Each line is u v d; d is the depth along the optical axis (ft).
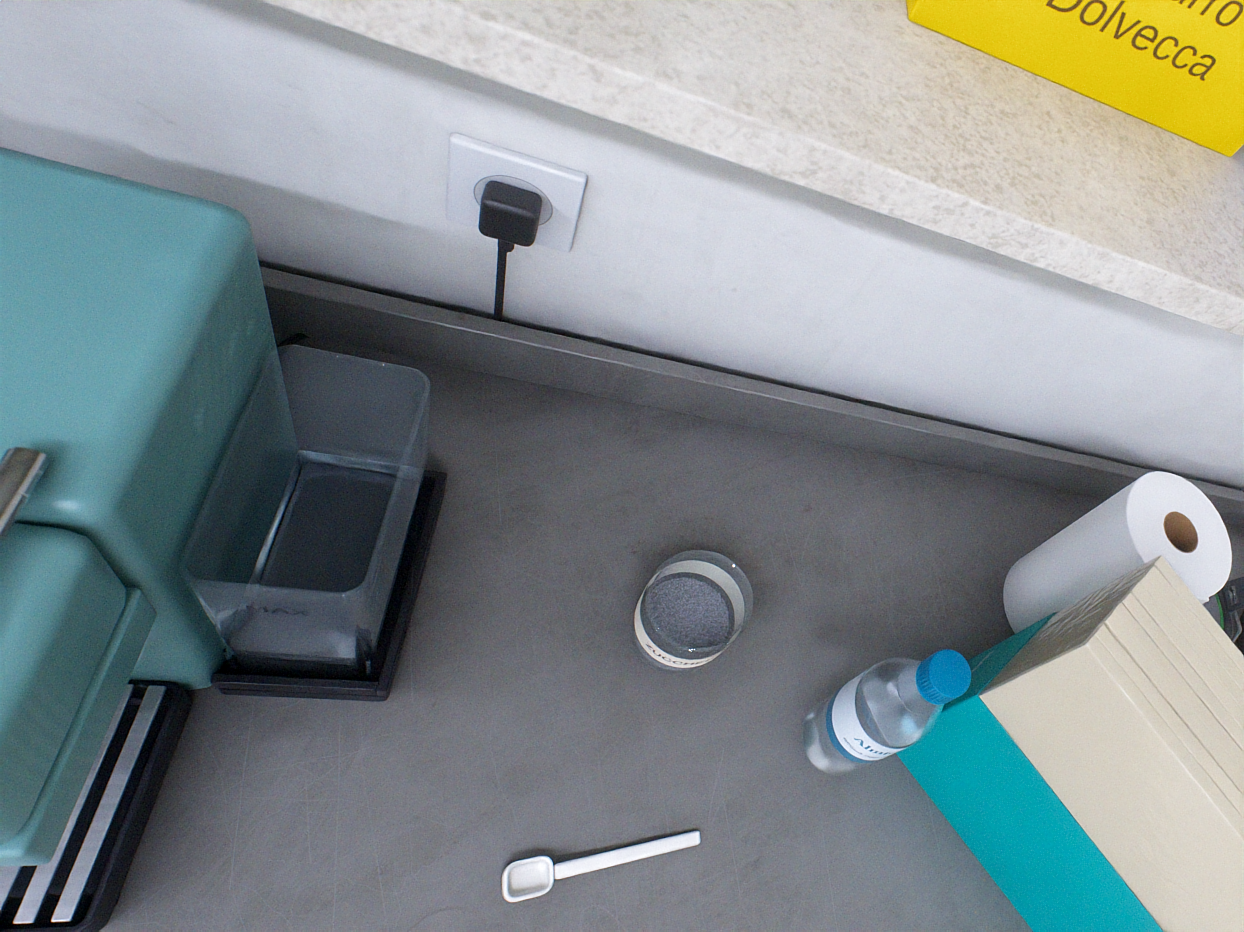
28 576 1.035
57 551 1.061
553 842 1.957
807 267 2.319
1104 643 1.764
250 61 1.694
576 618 2.204
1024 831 2.204
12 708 0.994
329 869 1.748
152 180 1.925
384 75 1.739
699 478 2.555
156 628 1.434
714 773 2.195
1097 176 1.245
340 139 1.864
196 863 1.658
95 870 1.564
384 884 1.779
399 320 2.163
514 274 2.265
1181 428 3.234
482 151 1.882
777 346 2.616
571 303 2.380
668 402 2.568
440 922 1.795
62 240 1.214
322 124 1.829
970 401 2.964
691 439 2.602
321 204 2.017
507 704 2.039
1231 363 2.872
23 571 1.034
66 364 1.150
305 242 2.117
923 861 2.355
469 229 2.116
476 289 2.305
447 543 2.136
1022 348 2.713
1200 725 1.790
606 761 2.086
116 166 1.886
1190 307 1.291
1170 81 1.328
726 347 2.602
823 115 1.006
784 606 2.500
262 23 1.628
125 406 1.163
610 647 2.212
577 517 2.324
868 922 2.212
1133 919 2.069
